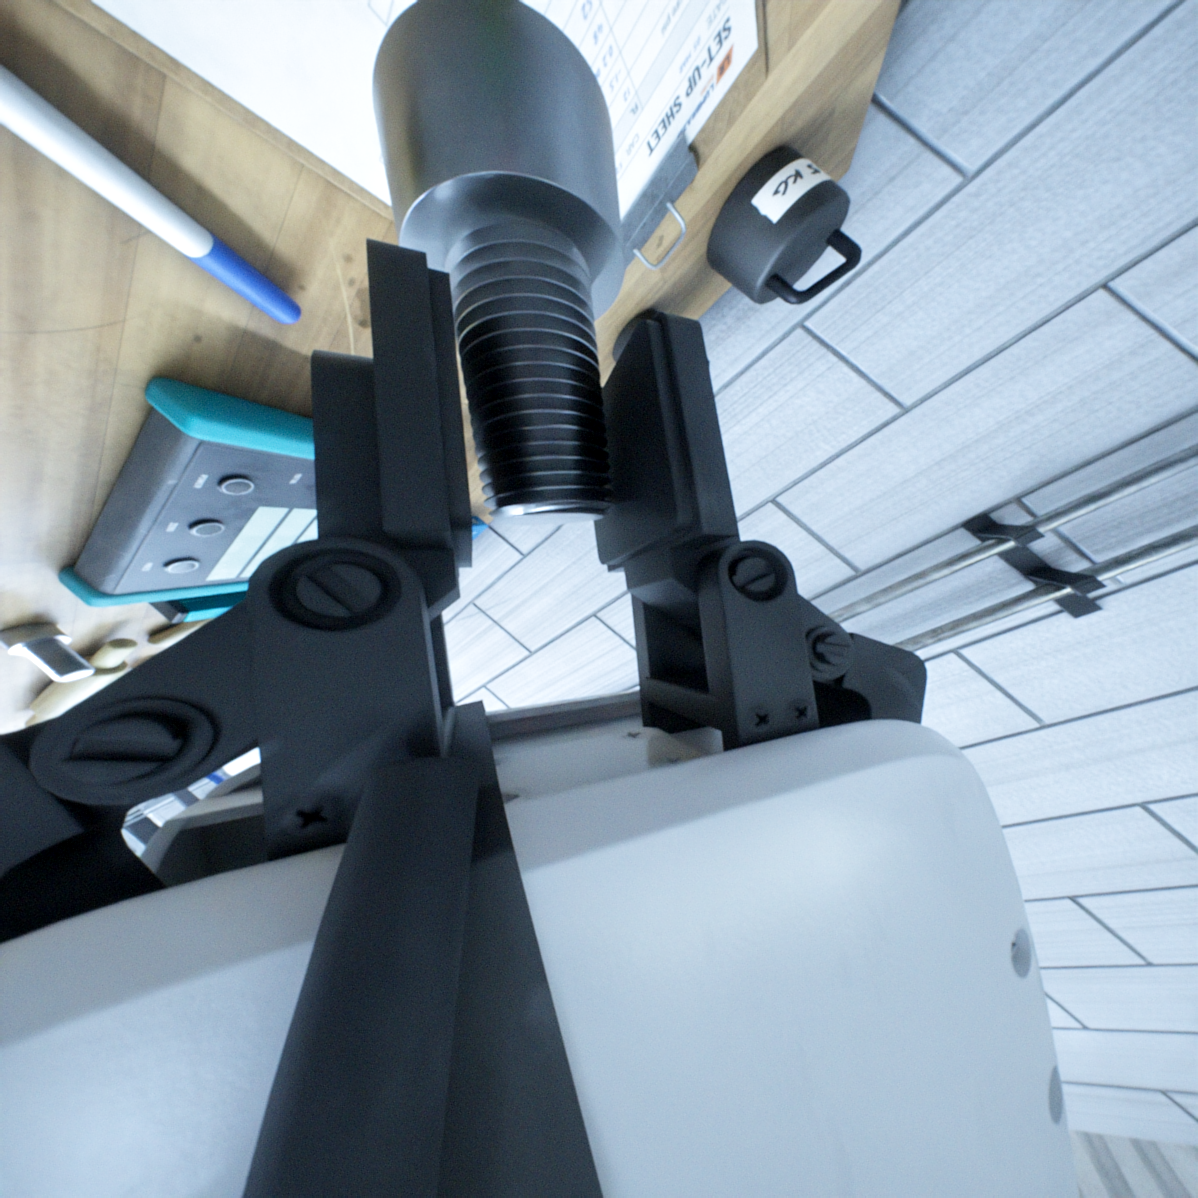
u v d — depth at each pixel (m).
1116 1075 0.718
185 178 0.155
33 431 0.198
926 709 0.589
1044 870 0.621
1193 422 0.398
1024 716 0.549
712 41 0.217
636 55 0.202
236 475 0.251
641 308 0.402
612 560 0.063
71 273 0.159
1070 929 0.643
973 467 0.468
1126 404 0.409
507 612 0.787
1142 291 0.378
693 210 0.325
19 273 0.152
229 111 0.145
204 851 0.050
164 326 0.191
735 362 0.507
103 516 0.250
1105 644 0.489
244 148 0.157
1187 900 0.568
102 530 0.254
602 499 0.055
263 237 0.184
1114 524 0.446
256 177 0.166
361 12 0.142
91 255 0.158
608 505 0.056
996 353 0.431
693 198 0.314
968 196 0.392
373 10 0.143
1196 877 0.553
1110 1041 0.696
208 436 0.215
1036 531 0.414
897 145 0.395
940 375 0.447
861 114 0.340
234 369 0.227
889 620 0.560
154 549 0.265
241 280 0.181
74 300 0.166
